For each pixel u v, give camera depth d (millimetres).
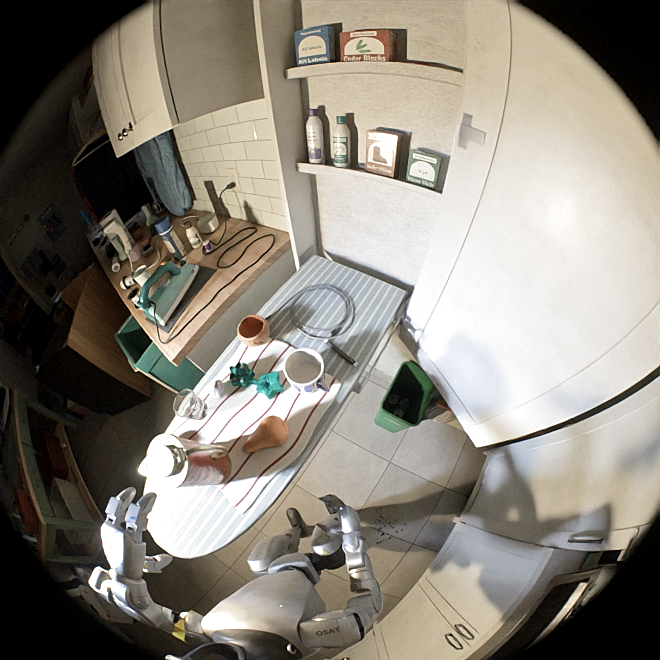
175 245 791
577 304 193
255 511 397
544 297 246
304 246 788
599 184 93
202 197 998
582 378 203
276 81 315
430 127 344
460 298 427
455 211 334
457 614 281
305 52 255
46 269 1370
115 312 1305
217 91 299
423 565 813
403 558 862
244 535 966
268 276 861
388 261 733
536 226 213
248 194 824
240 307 798
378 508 1065
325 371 579
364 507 1074
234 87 322
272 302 704
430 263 462
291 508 1068
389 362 1282
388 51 203
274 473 447
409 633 320
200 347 696
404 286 778
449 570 595
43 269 1320
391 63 222
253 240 880
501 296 327
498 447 1006
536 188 183
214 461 391
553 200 169
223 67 254
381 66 236
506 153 192
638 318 96
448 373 569
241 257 826
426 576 680
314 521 1036
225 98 329
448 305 471
